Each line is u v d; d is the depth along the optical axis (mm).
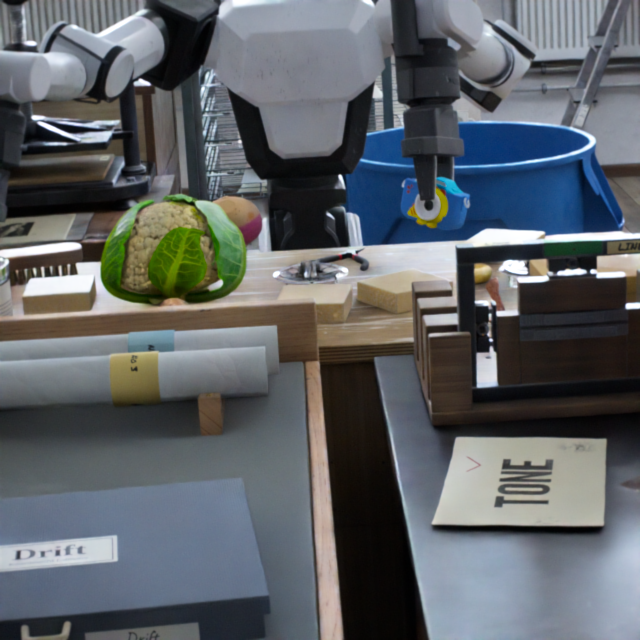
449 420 1592
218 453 1552
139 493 1362
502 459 1494
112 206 3848
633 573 1243
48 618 1140
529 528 1340
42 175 3881
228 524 1288
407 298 1992
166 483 1483
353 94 2565
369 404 1910
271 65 2537
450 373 1578
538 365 1601
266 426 1619
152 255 1999
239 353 1617
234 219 2147
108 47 2334
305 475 1485
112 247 2039
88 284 2107
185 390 1610
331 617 1203
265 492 1449
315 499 1431
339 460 1929
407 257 2264
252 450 1555
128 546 1255
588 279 1577
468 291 1577
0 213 2129
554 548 1298
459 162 4113
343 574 1973
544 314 1583
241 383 1609
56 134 3853
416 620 1816
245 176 4640
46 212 3871
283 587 1256
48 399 1608
